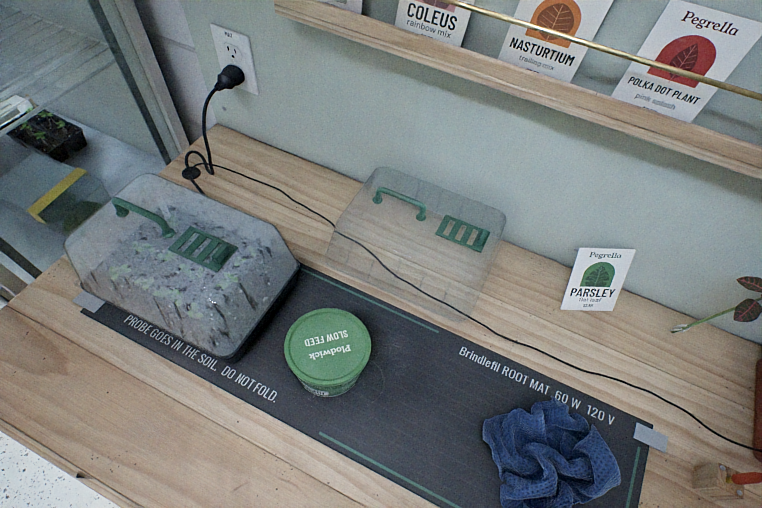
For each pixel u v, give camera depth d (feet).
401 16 1.776
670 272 2.257
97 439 1.915
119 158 3.557
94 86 3.179
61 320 2.194
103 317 2.203
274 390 2.062
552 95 1.673
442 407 2.068
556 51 1.623
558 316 2.377
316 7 1.833
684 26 1.420
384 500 1.857
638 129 1.627
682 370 2.254
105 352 2.122
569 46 1.595
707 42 1.422
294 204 2.678
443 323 2.313
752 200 1.778
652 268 2.290
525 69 1.661
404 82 2.084
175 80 2.933
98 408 1.983
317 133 2.642
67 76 3.240
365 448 1.951
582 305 2.389
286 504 1.828
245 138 2.954
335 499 1.848
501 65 1.672
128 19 2.405
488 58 1.685
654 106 1.606
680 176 1.835
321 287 2.370
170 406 2.007
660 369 2.251
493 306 2.386
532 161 2.107
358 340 1.891
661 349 2.310
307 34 2.120
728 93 1.525
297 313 2.280
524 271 2.520
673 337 2.352
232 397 2.045
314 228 2.591
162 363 2.110
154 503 1.801
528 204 2.330
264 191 2.718
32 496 4.136
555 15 1.550
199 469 1.877
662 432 2.080
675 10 1.403
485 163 2.245
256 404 2.023
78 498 4.150
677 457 2.026
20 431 1.914
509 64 1.672
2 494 4.130
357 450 1.944
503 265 2.533
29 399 1.986
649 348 2.309
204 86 2.846
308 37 2.131
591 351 2.280
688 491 1.949
